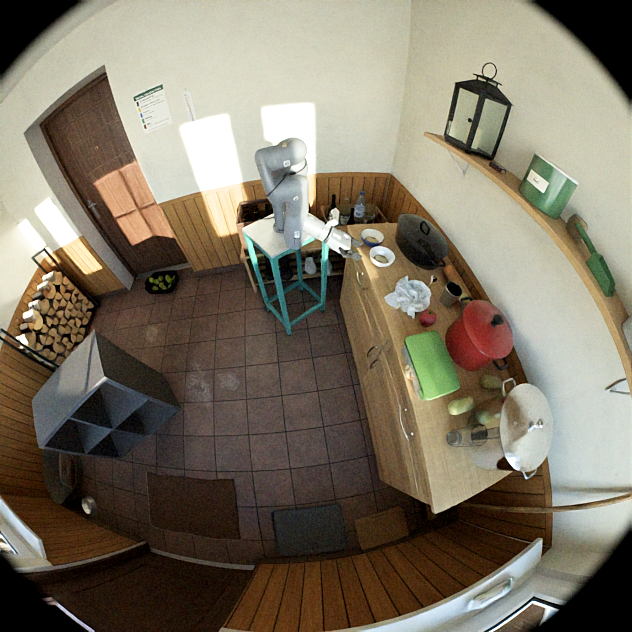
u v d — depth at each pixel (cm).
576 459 26.5
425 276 95.3
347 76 80.8
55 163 77.3
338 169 138.0
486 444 45.9
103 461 110.2
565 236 28.9
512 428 39.9
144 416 132.4
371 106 98.0
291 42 60.2
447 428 60.3
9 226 71.5
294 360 160.2
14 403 71.9
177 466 117.4
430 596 29.2
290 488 113.1
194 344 168.6
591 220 24.2
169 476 112.0
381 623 18.8
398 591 39.2
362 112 101.9
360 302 119.7
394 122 107.1
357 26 50.6
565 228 31.3
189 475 114.8
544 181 28.4
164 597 33.1
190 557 79.3
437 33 35.9
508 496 53.0
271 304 186.9
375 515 98.1
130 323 181.5
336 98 93.6
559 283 41.7
